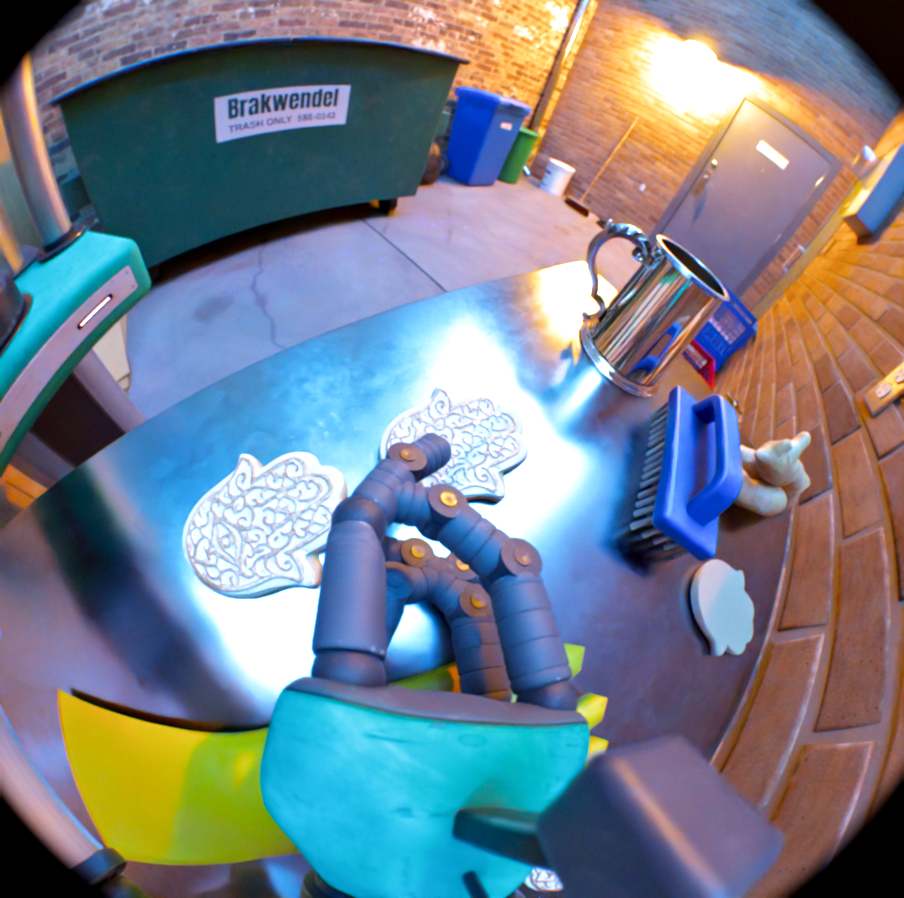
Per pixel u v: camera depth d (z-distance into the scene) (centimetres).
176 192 81.9
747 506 22.9
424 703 6.1
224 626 12.5
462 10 111.3
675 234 238.6
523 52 164.6
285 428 18.6
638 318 23.6
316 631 7.1
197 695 10.2
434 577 13.3
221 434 17.3
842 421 26.3
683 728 13.7
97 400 41.1
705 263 229.7
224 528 14.1
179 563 13.2
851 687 6.4
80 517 11.9
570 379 26.4
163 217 86.1
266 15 65.3
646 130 192.6
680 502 17.8
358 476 18.3
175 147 65.8
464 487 18.3
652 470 22.3
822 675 9.7
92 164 43.9
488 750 5.1
